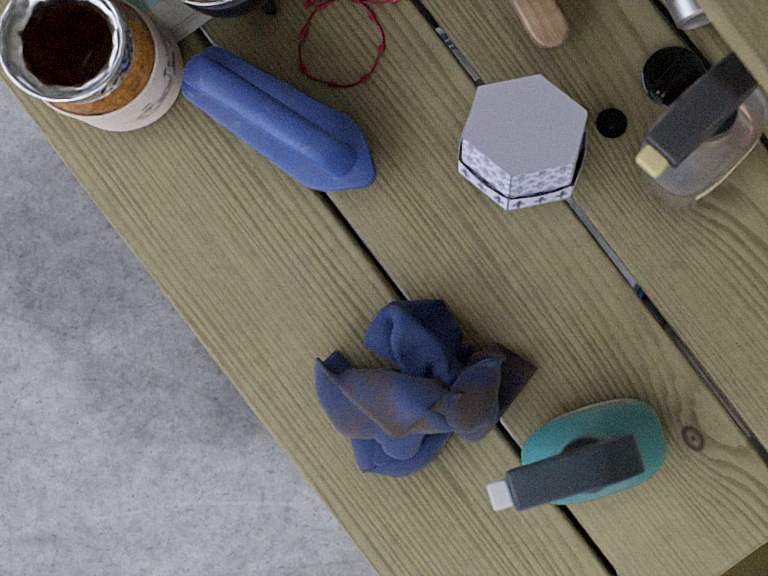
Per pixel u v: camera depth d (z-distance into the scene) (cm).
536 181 106.5
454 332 112.0
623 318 113.3
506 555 112.9
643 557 112.9
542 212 113.5
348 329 113.3
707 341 113.2
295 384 113.2
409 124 113.6
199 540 202.6
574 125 107.3
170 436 202.9
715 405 113.1
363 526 112.9
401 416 107.1
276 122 105.2
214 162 113.6
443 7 113.8
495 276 113.4
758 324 113.3
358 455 111.1
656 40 113.8
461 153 110.0
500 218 113.5
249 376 113.2
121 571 202.5
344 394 108.0
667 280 113.3
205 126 113.6
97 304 203.3
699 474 113.0
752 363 113.2
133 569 202.5
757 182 113.5
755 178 113.5
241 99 105.2
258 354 113.2
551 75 113.7
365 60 113.7
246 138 110.0
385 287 113.3
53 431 203.0
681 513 112.9
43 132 113.7
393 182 113.5
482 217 113.5
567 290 113.3
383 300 113.3
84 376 203.1
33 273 203.4
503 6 113.8
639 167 113.5
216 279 113.3
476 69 113.8
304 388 113.2
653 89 111.2
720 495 113.0
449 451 113.1
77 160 113.6
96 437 202.9
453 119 113.6
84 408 203.0
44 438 202.9
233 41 113.8
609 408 100.8
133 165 113.5
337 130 110.0
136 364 203.2
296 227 113.4
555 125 107.1
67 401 203.0
